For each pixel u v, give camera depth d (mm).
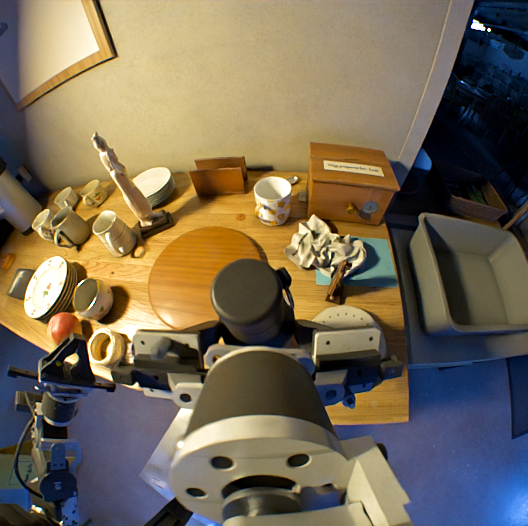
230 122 482
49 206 649
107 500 727
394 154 490
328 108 421
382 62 300
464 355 414
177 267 437
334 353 122
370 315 382
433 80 293
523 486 494
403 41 247
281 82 381
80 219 486
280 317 157
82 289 389
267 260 453
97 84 357
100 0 176
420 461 813
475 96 2341
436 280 404
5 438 586
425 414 950
